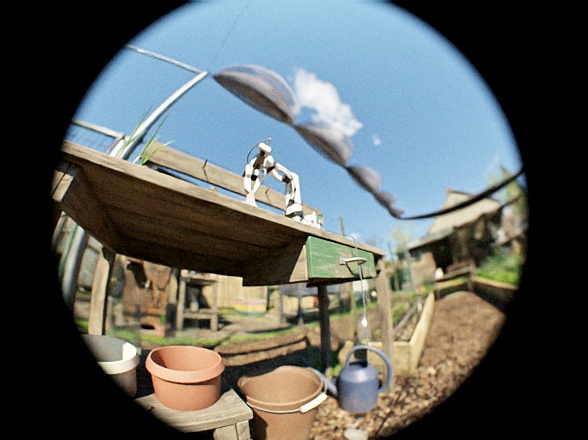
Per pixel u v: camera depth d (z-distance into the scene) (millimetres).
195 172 635
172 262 450
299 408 256
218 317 2935
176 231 345
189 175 617
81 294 1201
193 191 226
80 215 135
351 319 2442
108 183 161
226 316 3178
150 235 375
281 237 395
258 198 832
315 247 376
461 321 793
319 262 365
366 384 386
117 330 778
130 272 1217
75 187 110
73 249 225
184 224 311
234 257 583
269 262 474
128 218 271
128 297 1098
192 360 239
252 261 562
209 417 112
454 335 649
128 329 915
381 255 703
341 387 430
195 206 249
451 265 6132
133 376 110
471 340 459
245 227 334
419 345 657
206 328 1848
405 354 558
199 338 1368
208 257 547
